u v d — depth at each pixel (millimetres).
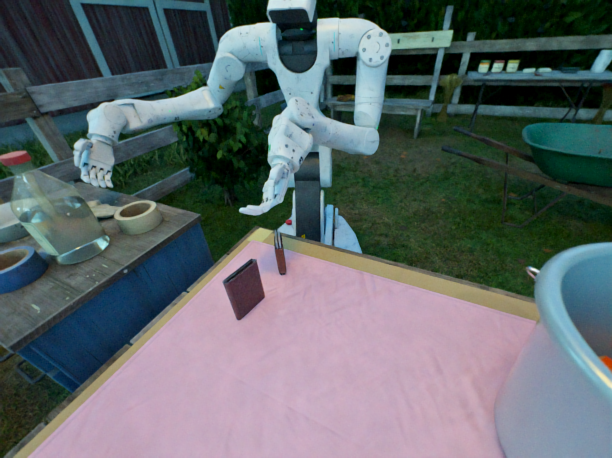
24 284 573
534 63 4080
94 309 584
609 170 1522
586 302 349
